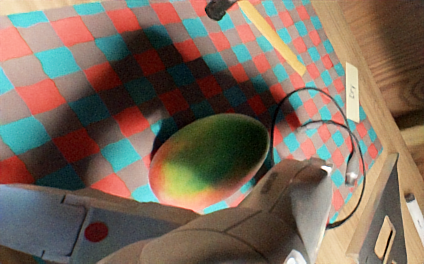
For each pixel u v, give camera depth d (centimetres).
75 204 13.7
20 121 21.0
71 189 22.0
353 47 54.9
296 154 38.4
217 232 9.7
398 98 76.4
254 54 37.6
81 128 23.3
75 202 13.7
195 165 22.4
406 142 69.2
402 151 58.3
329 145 43.4
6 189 13.4
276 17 42.1
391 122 58.0
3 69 21.0
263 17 40.3
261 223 11.7
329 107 45.6
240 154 23.3
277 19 42.2
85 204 13.8
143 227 13.6
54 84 22.8
